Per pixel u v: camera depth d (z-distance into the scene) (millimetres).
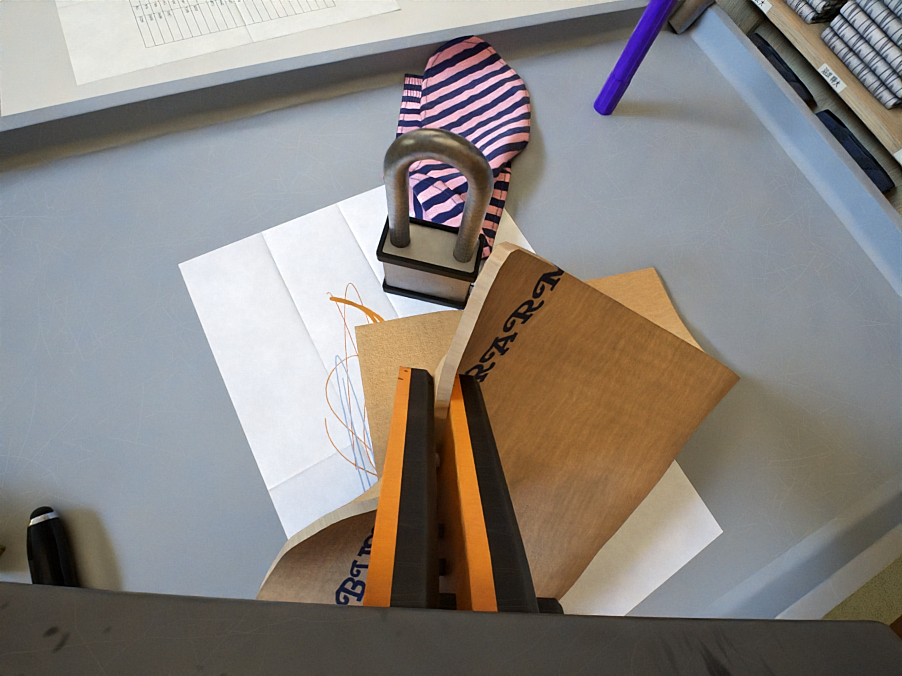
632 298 234
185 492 177
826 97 1165
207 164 236
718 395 161
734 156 289
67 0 307
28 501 169
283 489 182
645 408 142
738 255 258
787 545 199
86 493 172
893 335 251
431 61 269
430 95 268
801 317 247
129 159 231
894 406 233
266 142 246
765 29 1246
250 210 229
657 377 138
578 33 304
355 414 197
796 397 228
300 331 208
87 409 184
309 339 207
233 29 315
